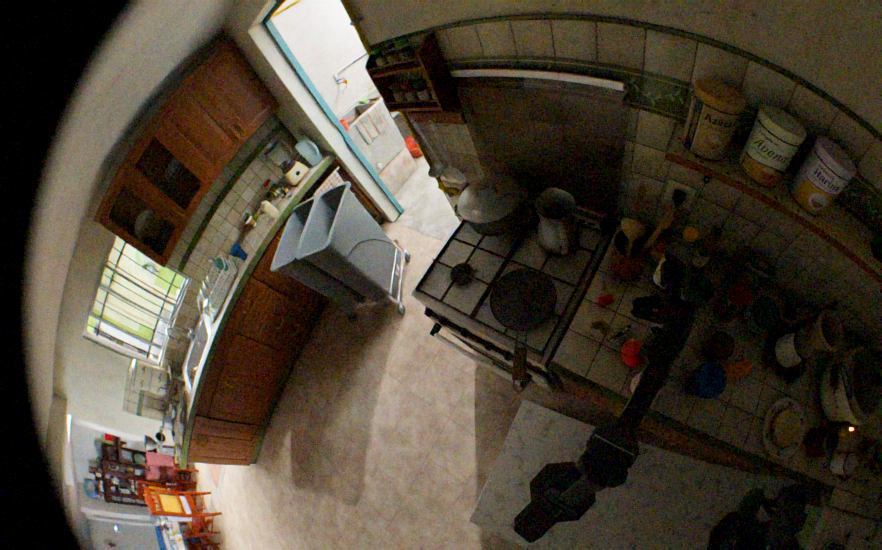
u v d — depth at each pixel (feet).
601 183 2.805
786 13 0.485
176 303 3.665
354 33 4.906
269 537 4.661
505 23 1.505
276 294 5.348
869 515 1.036
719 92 1.112
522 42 1.642
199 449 3.566
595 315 2.726
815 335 1.598
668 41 1.150
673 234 2.869
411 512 4.815
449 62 2.071
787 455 1.779
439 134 3.243
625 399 2.395
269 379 5.733
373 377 6.085
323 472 5.360
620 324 2.652
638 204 2.005
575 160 2.688
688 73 1.289
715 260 2.710
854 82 0.483
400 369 6.048
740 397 2.170
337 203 4.953
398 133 7.105
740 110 1.084
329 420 5.854
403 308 6.463
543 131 2.518
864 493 1.222
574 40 1.468
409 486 5.043
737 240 2.344
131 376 2.024
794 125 0.958
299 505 5.056
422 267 6.960
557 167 2.915
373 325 6.598
